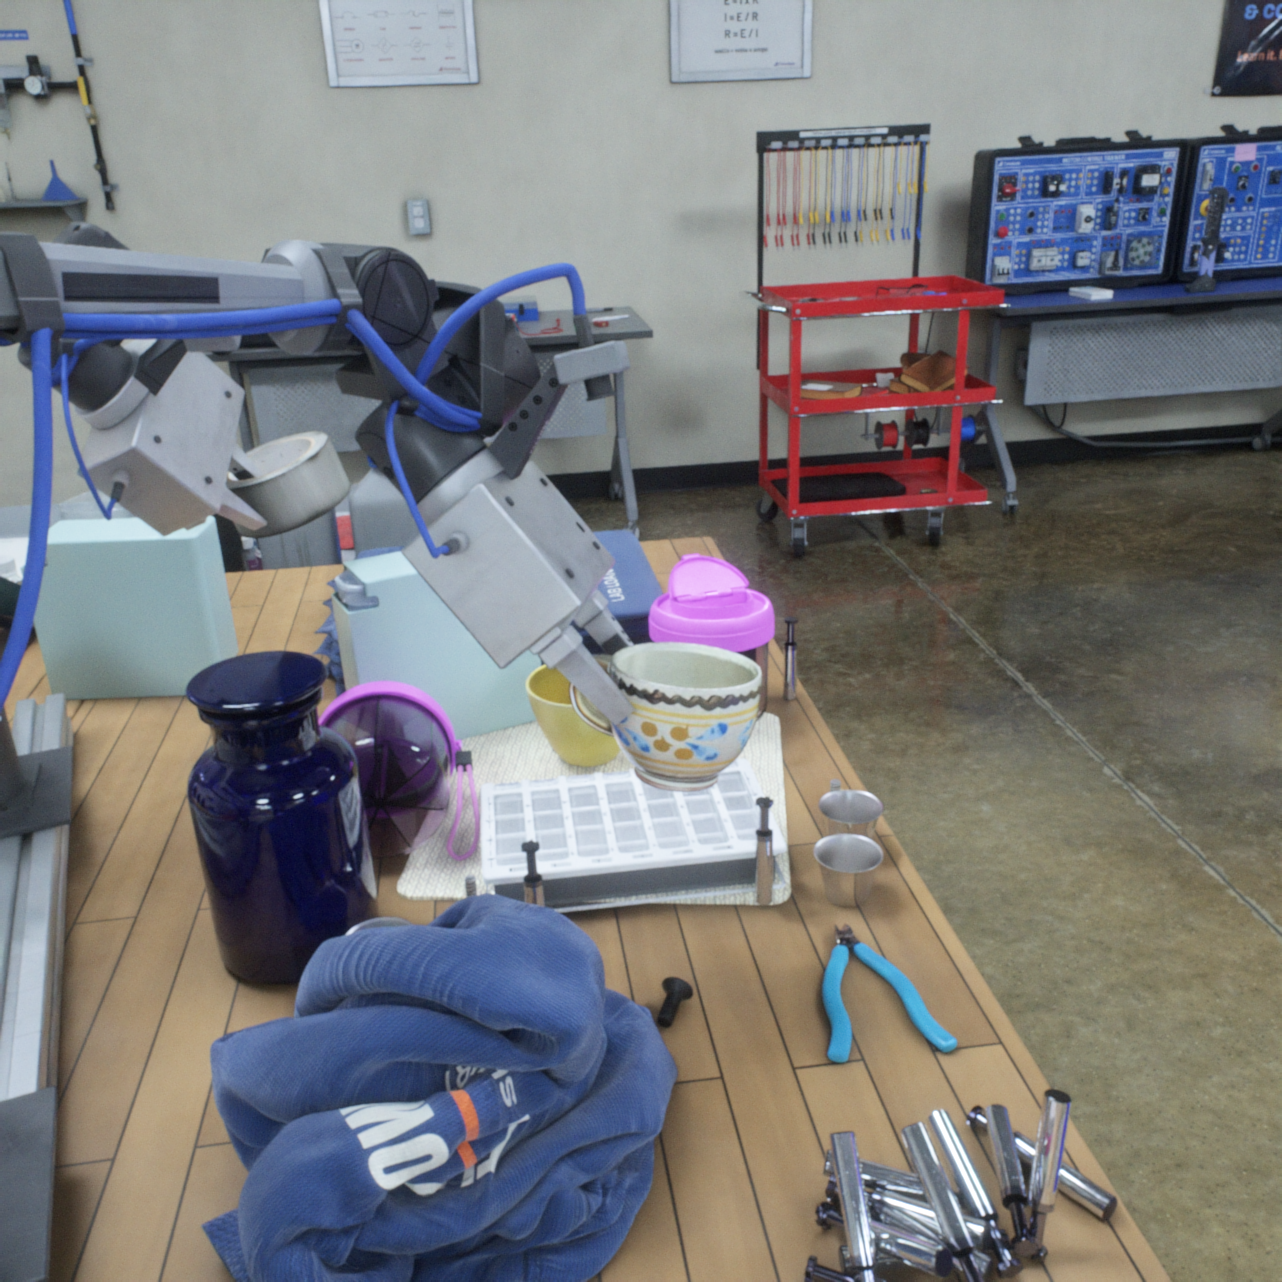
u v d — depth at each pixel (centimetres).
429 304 65.8
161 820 99.9
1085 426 517.9
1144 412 519.1
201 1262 61.0
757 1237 61.1
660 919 85.1
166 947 84.4
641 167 454.3
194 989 80.1
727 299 477.1
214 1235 60.0
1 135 423.3
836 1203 62.8
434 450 67.6
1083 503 466.9
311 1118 57.6
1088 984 213.8
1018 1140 64.6
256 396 417.4
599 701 67.6
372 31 425.2
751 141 456.0
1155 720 302.9
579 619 75.7
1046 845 253.7
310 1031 60.0
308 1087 58.5
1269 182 453.1
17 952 79.1
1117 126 472.2
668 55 441.1
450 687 108.1
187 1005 78.7
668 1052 69.6
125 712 118.8
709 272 472.2
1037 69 460.2
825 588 394.2
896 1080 70.4
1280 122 480.2
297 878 76.7
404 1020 58.4
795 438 405.9
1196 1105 187.9
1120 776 278.5
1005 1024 74.4
